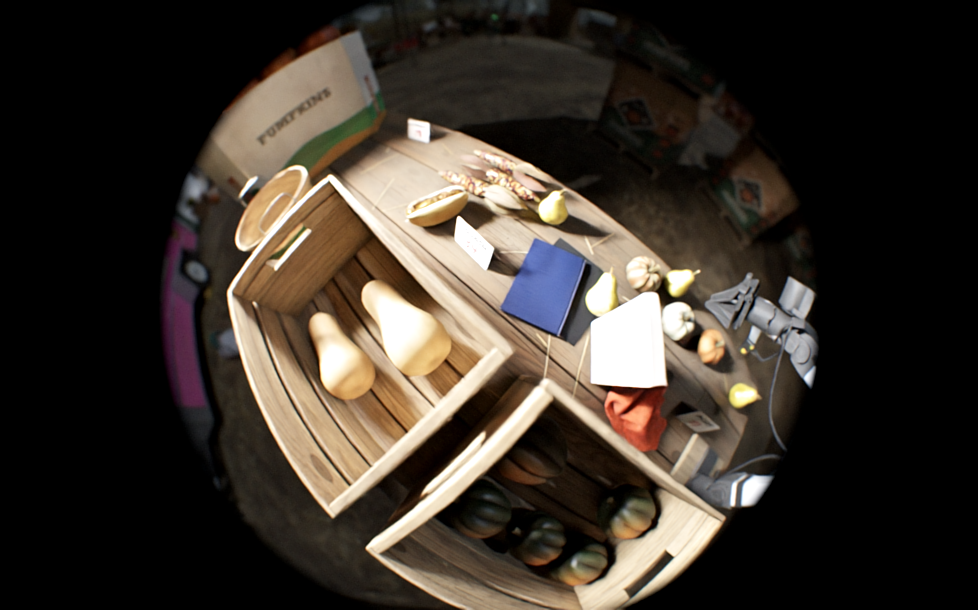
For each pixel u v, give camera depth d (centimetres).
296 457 17.6
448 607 66.0
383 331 34.3
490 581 17.2
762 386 110.3
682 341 42.1
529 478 25.1
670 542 15.9
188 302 108.2
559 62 329.9
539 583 19.6
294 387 27.4
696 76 63.0
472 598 12.6
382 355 41.2
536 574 22.1
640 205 166.7
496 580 17.8
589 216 52.2
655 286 41.2
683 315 38.7
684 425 36.0
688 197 176.0
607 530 23.1
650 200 169.7
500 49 375.0
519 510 31.8
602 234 50.5
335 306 44.3
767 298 138.8
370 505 98.8
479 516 24.0
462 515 24.0
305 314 43.8
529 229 51.5
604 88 272.1
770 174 80.0
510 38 483.1
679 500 22.3
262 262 27.7
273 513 82.2
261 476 93.8
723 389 37.5
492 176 51.9
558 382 40.6
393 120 70.8
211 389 112.8
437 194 47.1
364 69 44.7
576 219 51.8
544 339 43.2
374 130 67.0
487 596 13.8
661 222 161.6
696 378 39.3
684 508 19.8
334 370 30.3
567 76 283.4
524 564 24.3
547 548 21.2
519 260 48.3
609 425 37.6
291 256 33.0
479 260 47.1
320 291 45.5
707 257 151.9
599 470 33.7
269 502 85.8
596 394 39.7
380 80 302.0
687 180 186.5
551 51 388.3
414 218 45.9
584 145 192.6
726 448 32.1
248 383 119.8
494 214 52.1
